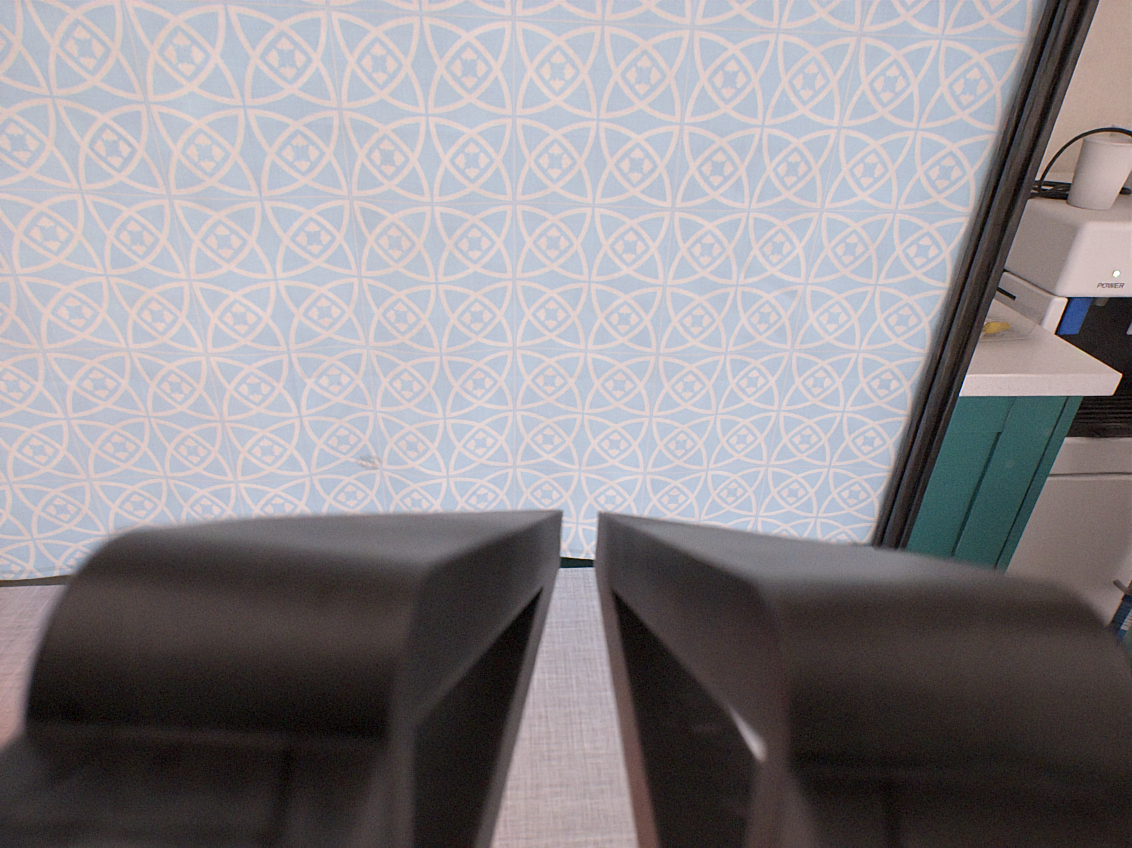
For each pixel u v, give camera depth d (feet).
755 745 1.616
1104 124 4.457
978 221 1.669
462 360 1.780
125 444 1.825
